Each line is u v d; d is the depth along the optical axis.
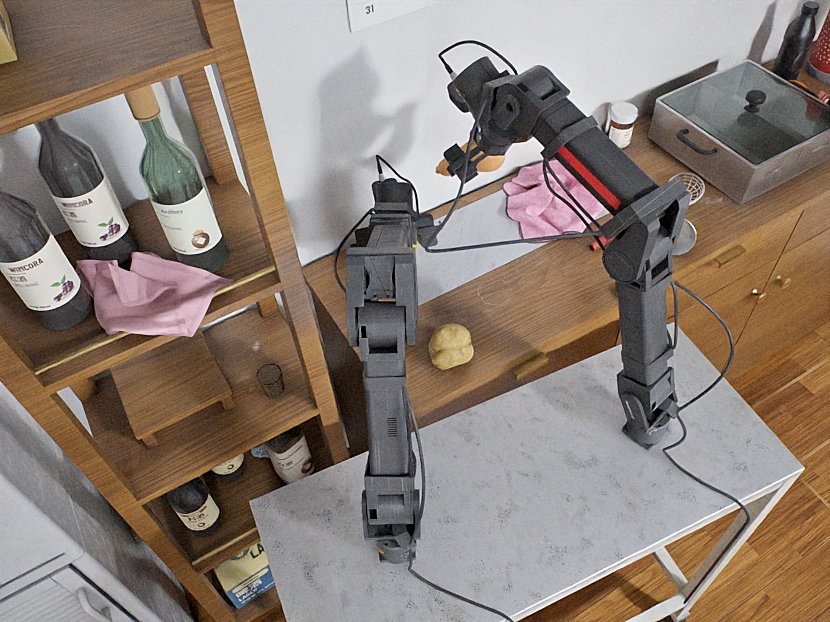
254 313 1.409
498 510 1.087
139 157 1.088
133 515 1.181
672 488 1.097
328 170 1.303
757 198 1.483
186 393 1.215
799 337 2.192
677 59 1.629
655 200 0.855
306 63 1.132
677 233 0.915
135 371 1.249
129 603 1.314
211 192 1.129
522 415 1.192
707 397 1.198
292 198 1.302
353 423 1.736
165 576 1.701
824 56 1.700
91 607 1.190
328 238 1.420
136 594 1.339
